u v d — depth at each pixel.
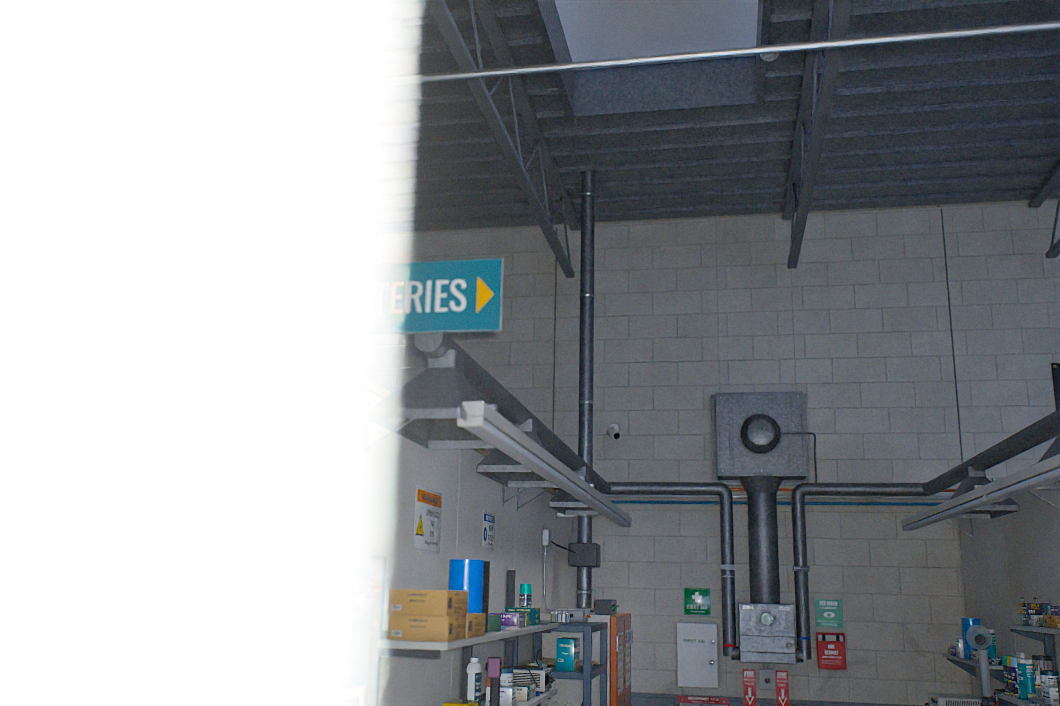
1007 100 6.209
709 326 7.979
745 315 7.940
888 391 7.570
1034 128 6.491
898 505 7.323
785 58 5.720
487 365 8.286
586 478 6.190
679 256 8.173
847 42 2.845
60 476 0.097
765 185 7.602
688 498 7.683
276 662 0.142
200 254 0.124
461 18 5.421
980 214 7.753
